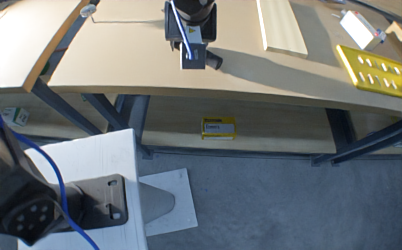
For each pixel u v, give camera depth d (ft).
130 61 1.284
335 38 1.524
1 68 1.301
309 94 1.182
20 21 1.672
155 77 1.215
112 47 1.359
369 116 3.483
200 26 0.896
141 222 0.728
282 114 3.436
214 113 3.414
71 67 1.266
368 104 1.168
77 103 3.480
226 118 3.057
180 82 1.197
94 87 1.209
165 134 3.208
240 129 3.275
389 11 2.041
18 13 1.785
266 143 3.160
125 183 0.799
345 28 1.622
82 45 1.382
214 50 1.345
